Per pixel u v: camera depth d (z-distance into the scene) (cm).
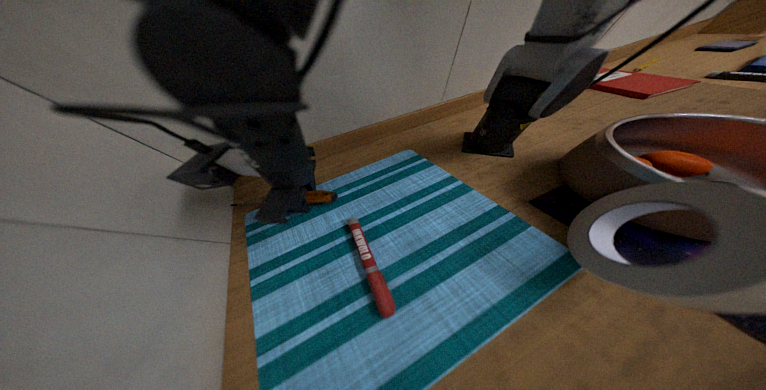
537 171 26.1
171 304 14.9
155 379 11.8
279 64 7.3
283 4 6.4
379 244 21.0
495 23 27.1
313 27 18.7
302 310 17.3
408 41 24.0
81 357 10.0
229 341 16.4
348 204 26.0
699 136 20.3
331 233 22.9
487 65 33.9
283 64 7.4
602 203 17.3
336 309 16.9
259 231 24.7
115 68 15.6
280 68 7.4
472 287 16.8
